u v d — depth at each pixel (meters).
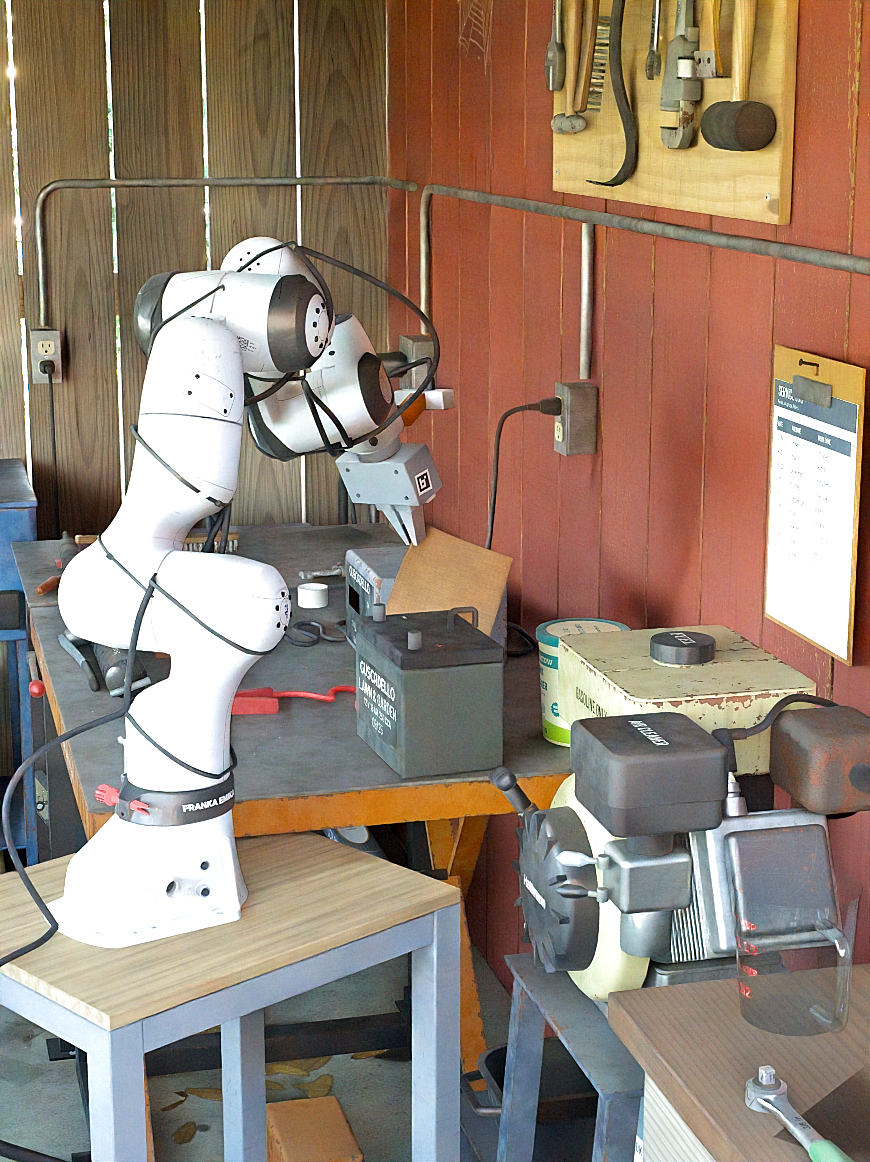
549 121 3.276
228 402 2.198
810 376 2.333
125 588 2.181
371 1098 3.412
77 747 2.623
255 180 4.255
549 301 3.330
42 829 3.886
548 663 2.609
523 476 3.525
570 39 3.017
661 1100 1.712
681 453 2.806
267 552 3.724
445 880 3.278
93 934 2.177
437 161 3.953
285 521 4.450
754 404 2.557
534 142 3.358
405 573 2.872
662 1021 1.712
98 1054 2.026
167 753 2.202
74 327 4.250
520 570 3.575
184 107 4.208
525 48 3.377
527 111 3.385
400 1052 3.574
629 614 3.046
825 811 1.885
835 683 2.379
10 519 3.812
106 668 2.835
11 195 4.162
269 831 2.459
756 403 2.551
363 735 2.641
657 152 2.780
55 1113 3.364
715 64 2.494
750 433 2.574
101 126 4.176
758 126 2.394
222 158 4.249
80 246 4.218
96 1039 2.024
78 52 4.134
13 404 4.254
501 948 3.835
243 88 4.229
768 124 2.396
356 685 2.655
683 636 2.094
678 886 1.907
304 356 2.268
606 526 3.123
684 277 2.758
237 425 2.213
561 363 3.295
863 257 2.222
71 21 4.117
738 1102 1.576
